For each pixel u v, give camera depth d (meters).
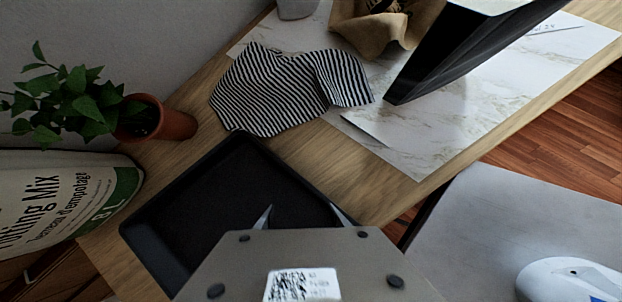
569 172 0.847
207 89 0.337
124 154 0.346
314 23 0.307
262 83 0.275
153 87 0.332
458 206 0.272
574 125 0.861
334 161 0.277
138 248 0.293
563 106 0.877
